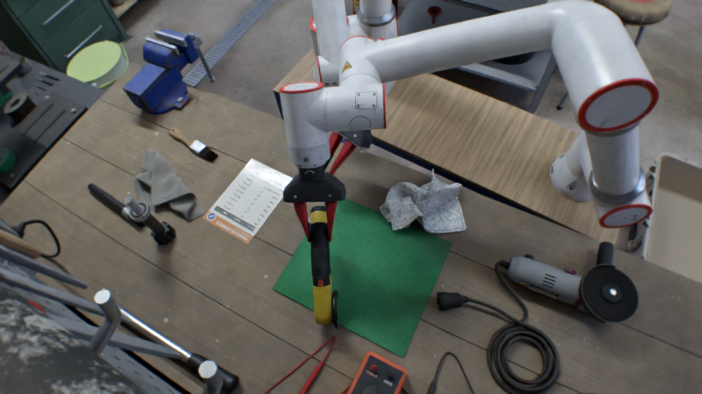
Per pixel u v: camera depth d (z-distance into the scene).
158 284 0.951
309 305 0.896
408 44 0.713
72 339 0.119
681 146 2.061
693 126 2.122
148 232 1.025
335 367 0.829
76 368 0.104
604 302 0.773
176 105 1.229
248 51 2.698
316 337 0.863
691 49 2.434
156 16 3.010
